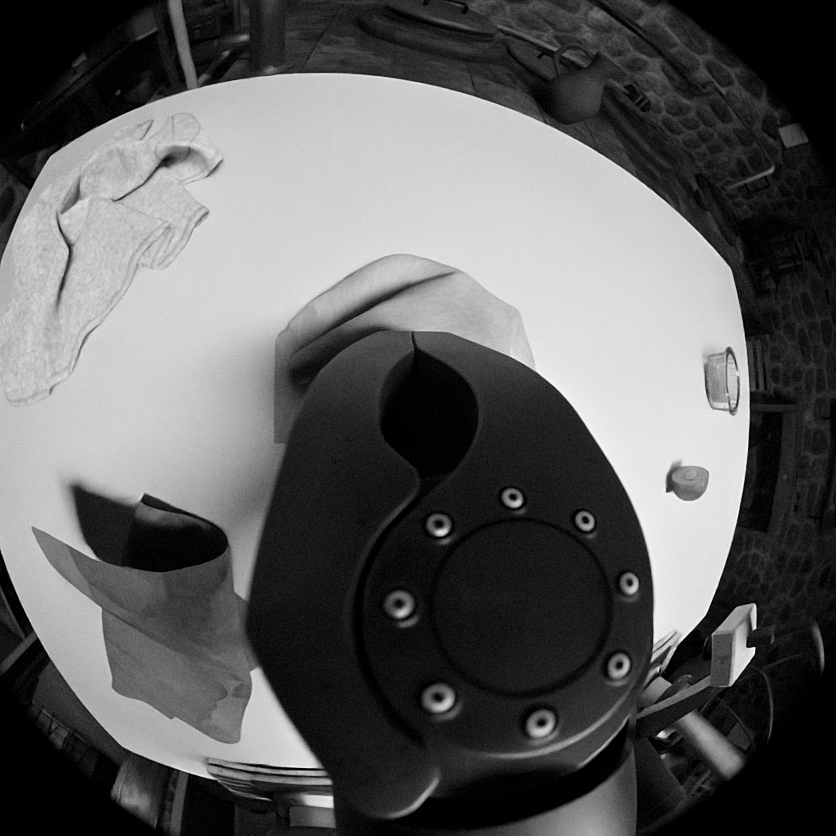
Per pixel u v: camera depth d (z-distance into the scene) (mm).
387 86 189
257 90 155
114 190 125
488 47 342
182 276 159
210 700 142
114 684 105
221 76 382
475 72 379
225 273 168
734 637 52
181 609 115
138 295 150
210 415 169
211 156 134
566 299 235
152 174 131
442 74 360
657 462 278
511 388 68
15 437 106
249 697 159
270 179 171
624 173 277
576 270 239
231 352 172
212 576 134
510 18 362
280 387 180
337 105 178
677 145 697
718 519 367
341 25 291
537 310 227
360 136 186
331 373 72
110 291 139
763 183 492
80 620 120
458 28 279
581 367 240
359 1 285
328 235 185
